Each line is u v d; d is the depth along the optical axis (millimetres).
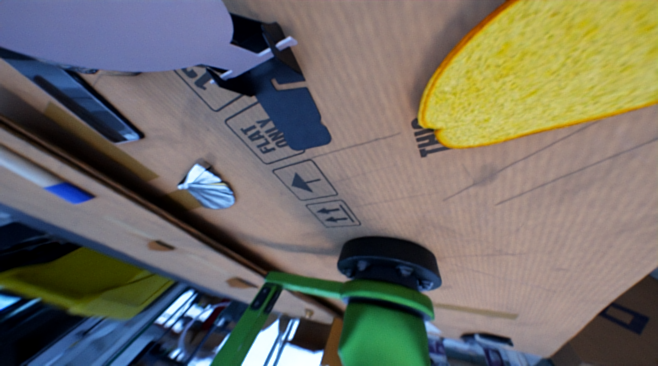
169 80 161
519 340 527
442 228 228
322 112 151
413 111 135
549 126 102
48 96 213
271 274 339
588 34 75
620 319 610
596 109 92
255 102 158
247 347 253
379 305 212
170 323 4504
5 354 1985
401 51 111
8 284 1253
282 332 2753
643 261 191
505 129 109
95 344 1681
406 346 179
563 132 123
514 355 694
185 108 180
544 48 81
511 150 139
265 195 264
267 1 108
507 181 160
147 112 196
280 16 112
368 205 228
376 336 187
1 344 2224
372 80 126
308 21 110
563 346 664
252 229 368
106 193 276
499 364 734
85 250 1624
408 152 160
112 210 335
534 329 428
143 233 409
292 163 203
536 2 73
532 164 144
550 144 130
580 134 122
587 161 133
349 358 184
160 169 277
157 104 185
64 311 2523
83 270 1481
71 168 237
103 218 393
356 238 292
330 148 176
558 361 785
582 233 183
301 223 302
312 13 107
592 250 197
